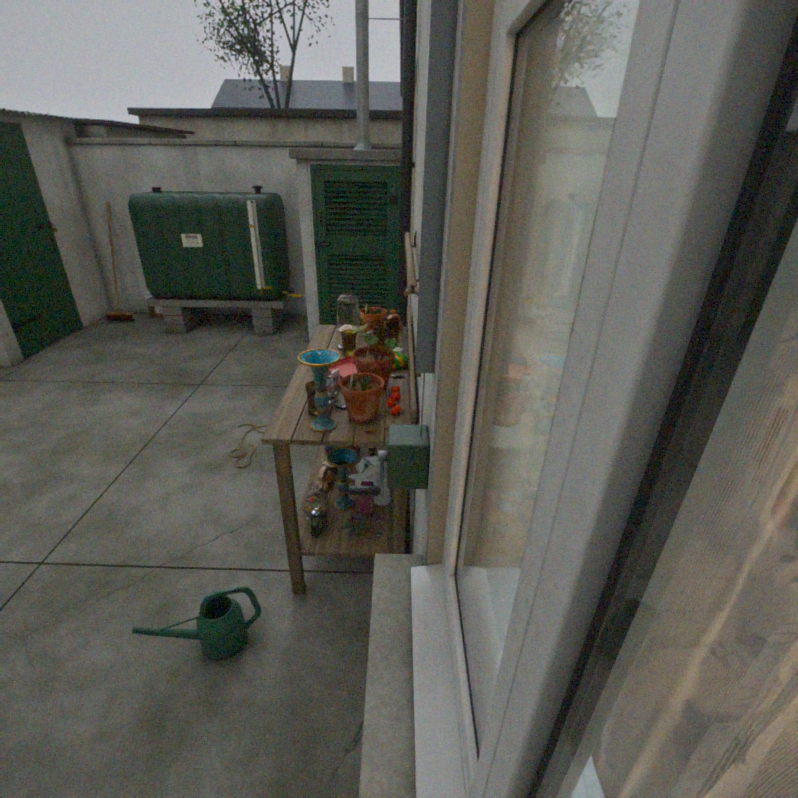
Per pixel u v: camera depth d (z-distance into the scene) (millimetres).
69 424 3238
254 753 1460
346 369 2104
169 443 3050
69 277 4804
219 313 5576
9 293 4053
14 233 4085
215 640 1675
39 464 2809
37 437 3079
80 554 2180
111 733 1498
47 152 4439
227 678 1674
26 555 2164
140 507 2486
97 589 2005
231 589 1701
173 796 1352
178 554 2197
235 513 2462
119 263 5296
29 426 3202
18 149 4094
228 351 4524
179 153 4746
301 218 4170
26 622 1850
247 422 3315
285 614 1920
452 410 928
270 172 4828
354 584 2065
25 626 1834
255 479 2728
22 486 2618
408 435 1069
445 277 800
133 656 1738
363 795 737
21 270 4177
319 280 4442
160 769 1412
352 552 1896
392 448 1034
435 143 771
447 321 838
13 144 4038
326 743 1492
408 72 2386
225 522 2399
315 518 1977
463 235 766
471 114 682
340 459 2070
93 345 4602
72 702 1581
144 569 2111
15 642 1771
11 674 1659
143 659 1729
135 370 4081
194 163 4791
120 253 5241
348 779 1403
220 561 2165
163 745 1472
